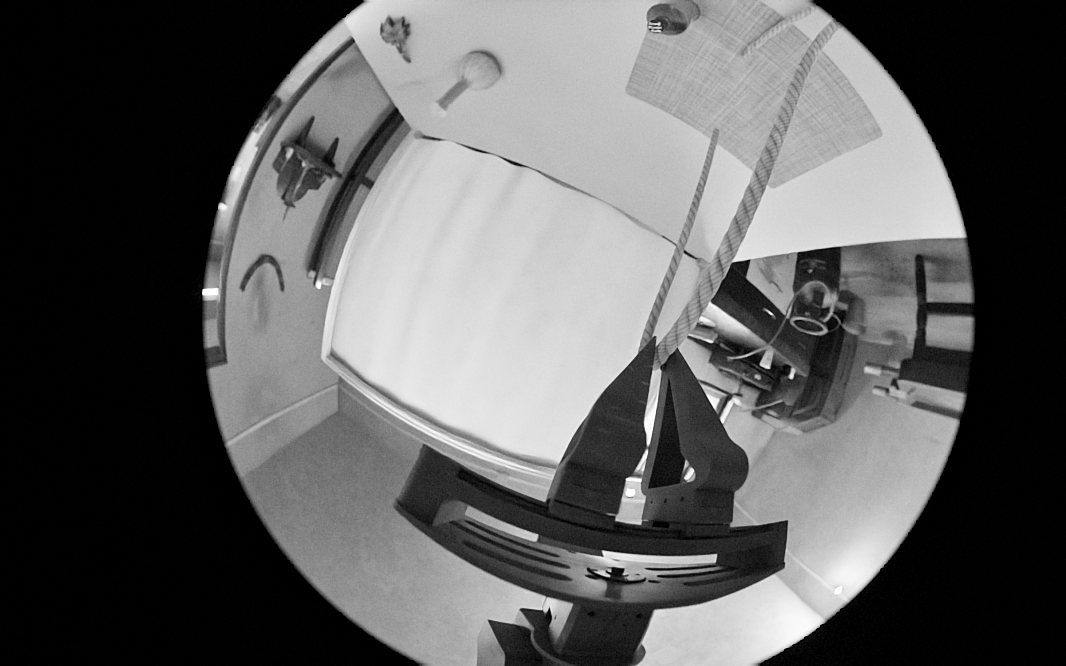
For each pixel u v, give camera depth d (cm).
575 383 75.5
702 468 5.8
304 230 52.1
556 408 74.4
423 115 41.7
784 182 27.3
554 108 35.6
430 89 30.0
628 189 57.9
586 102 31.8
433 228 61.8
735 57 11.6
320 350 90.7
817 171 19.8
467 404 68.2
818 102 9.4
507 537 5.9
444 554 72.7
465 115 42.0
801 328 97.3
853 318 101.9
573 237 70.4
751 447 212.1
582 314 73.1
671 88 22.3
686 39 12.3
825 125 11.6
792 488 143.8
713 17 6.9
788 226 36.6
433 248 61.8
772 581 66.5
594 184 62.3
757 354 151.7
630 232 76.3
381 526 61.1
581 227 70.4
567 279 70.4
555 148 50.6
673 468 8.9
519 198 65.8
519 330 70.2
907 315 54.5
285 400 49.1
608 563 5.8
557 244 70.4
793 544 90.0
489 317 68.1
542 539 10.0
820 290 78.9
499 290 68.2
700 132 28.7
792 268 117.0
